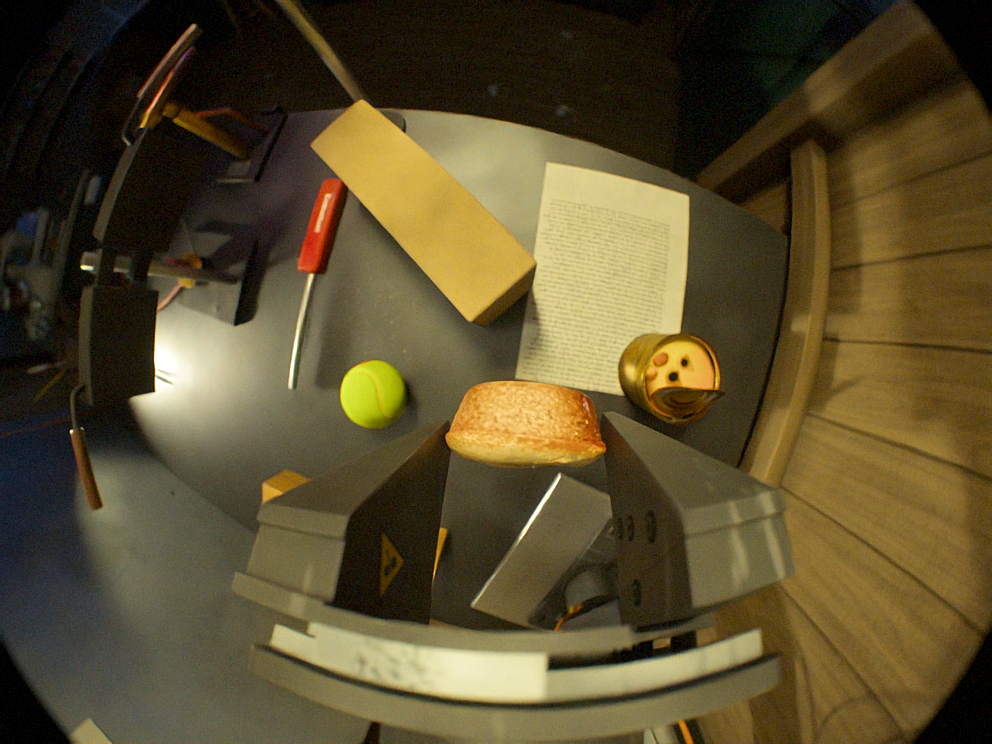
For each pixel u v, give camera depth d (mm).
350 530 64
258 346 383
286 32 1065
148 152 133
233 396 394
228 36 1050
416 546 99
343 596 56
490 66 1045
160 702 83
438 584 394
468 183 345
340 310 369
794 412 308
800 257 319
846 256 252
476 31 1024
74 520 175
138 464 381
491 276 240
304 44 1073
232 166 351
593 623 246
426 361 367
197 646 181
